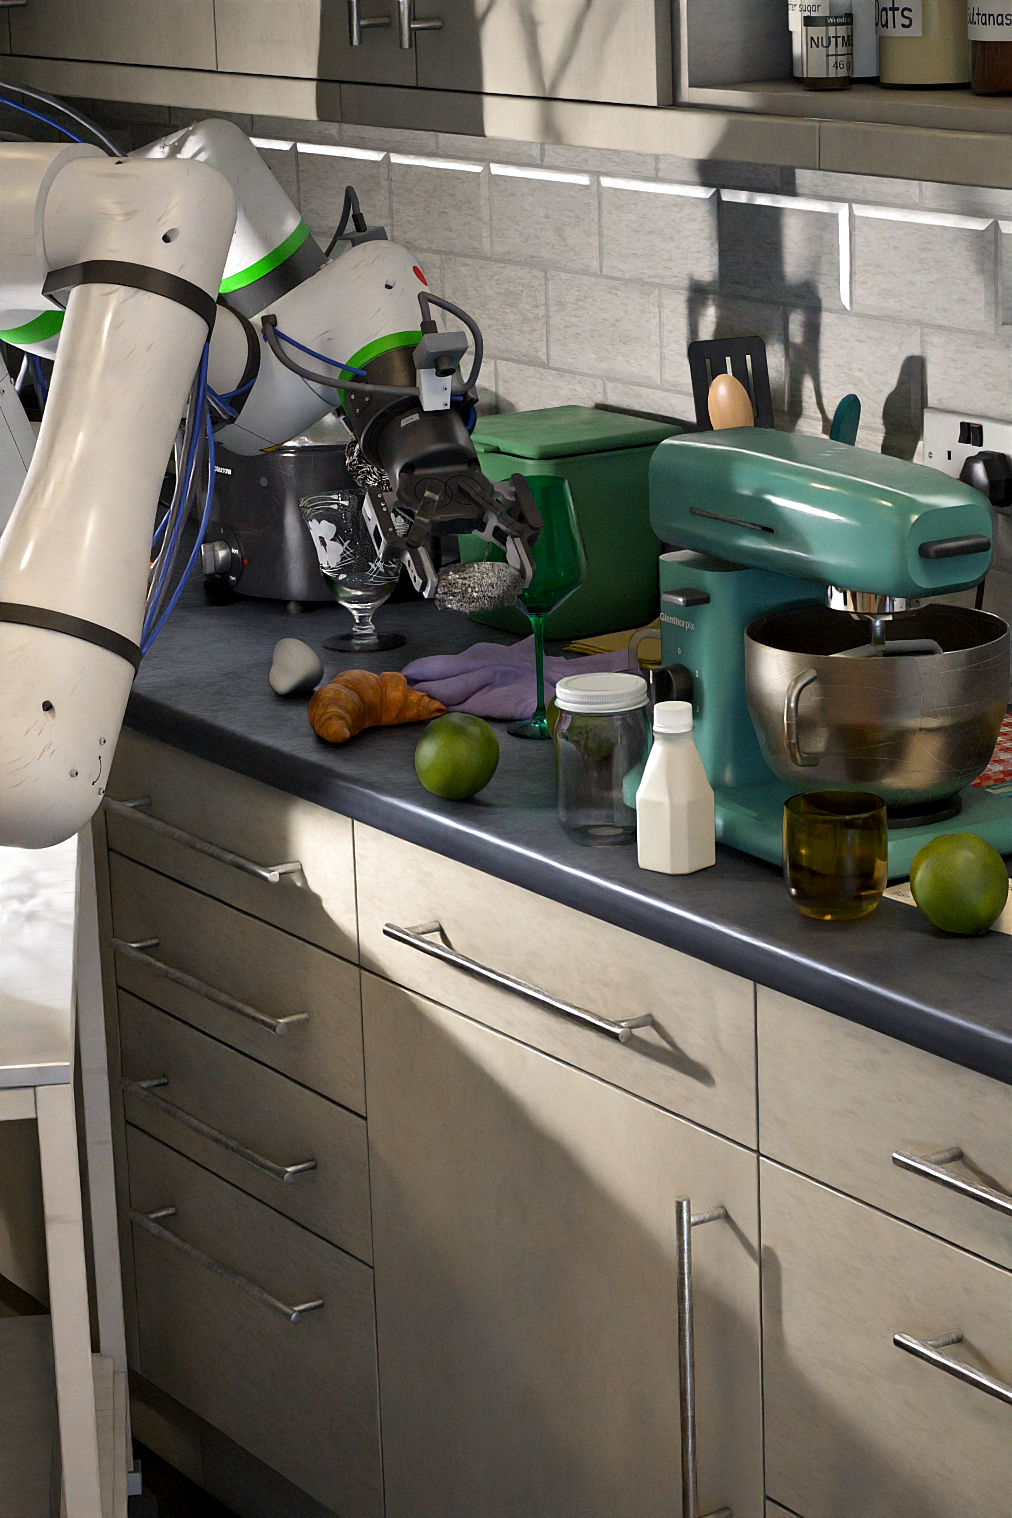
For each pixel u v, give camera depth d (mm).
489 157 4016
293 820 3373
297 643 3535
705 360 3541
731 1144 2850
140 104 4682
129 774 3651
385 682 3395
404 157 4165
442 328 3086
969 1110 2587
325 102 3665
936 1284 2653
